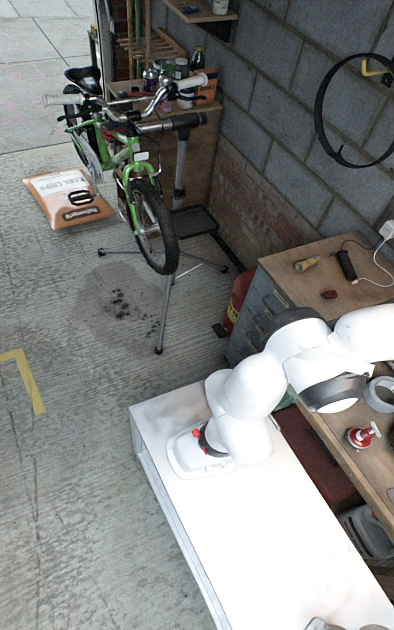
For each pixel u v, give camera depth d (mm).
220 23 1764
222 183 2414
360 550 1492
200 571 1556
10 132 3295
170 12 2187
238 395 780
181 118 1516
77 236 2695
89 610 1574
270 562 1109
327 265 1493
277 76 1673
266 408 792
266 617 1039
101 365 2175
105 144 1649
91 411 2028
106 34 2531
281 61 1619
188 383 2159
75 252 2614
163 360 2224
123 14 2453
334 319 1358
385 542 1427
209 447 1141
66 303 2383
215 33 1792
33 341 2222
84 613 1568
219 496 1197
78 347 2225
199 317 2409
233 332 1973
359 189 1534
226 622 1474
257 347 1795
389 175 1394
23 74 3856
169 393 1365
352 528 1500
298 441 1664
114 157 1506
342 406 686
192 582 1654
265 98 1794
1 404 2008
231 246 2616
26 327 2268
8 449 1890
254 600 1056
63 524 1734
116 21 2468
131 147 1316
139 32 2146
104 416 2019
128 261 2611
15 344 2202
